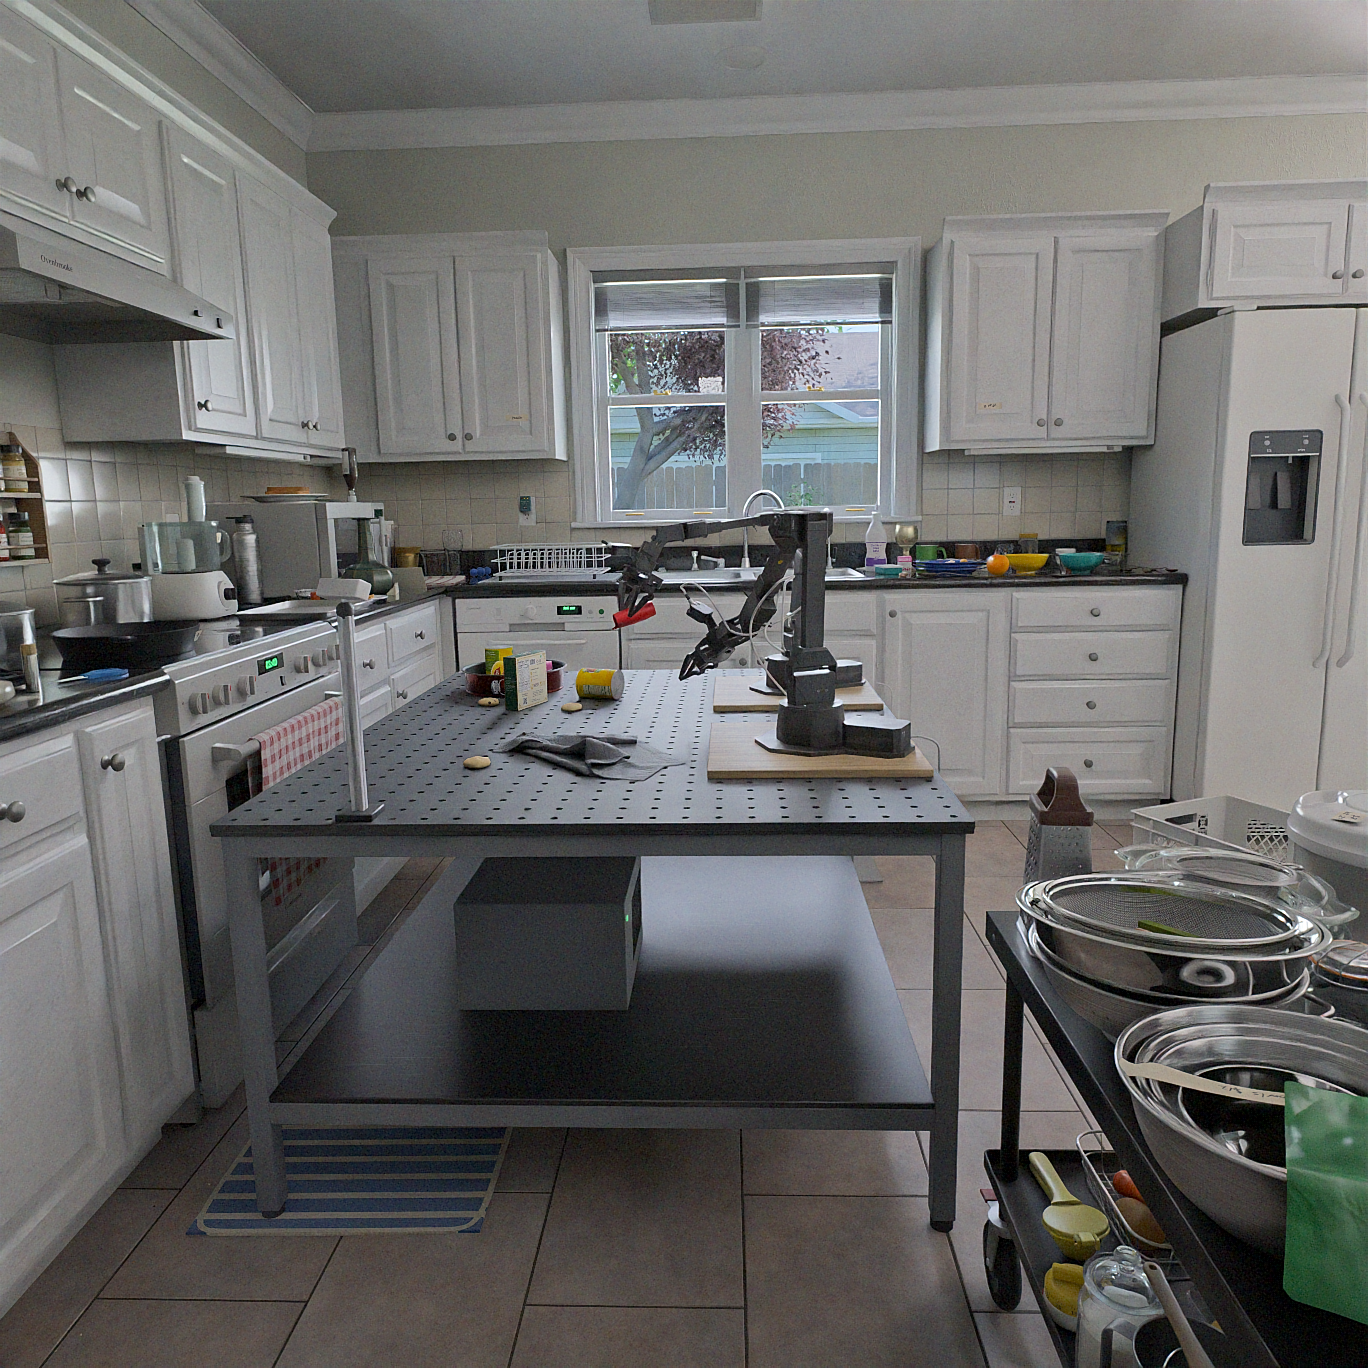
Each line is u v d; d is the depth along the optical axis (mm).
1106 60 3576
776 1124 1642
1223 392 3243
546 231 3708
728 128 3907
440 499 4200
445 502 4201
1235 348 3185
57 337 2463
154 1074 1773
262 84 3513
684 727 2219
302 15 3131
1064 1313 1186
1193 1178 761
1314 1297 640
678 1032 1856
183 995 1863
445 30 3248
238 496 3406
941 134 3891
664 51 3432
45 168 1978
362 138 3964
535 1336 1468
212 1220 1715
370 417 3860
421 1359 1433
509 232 3694
